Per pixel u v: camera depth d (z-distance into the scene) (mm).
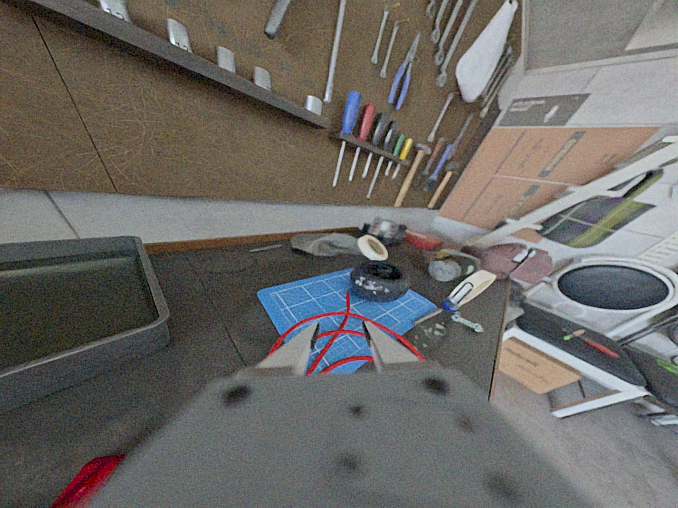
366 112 437
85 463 126
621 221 886
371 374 57
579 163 971
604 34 743
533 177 1098
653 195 859
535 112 1029
